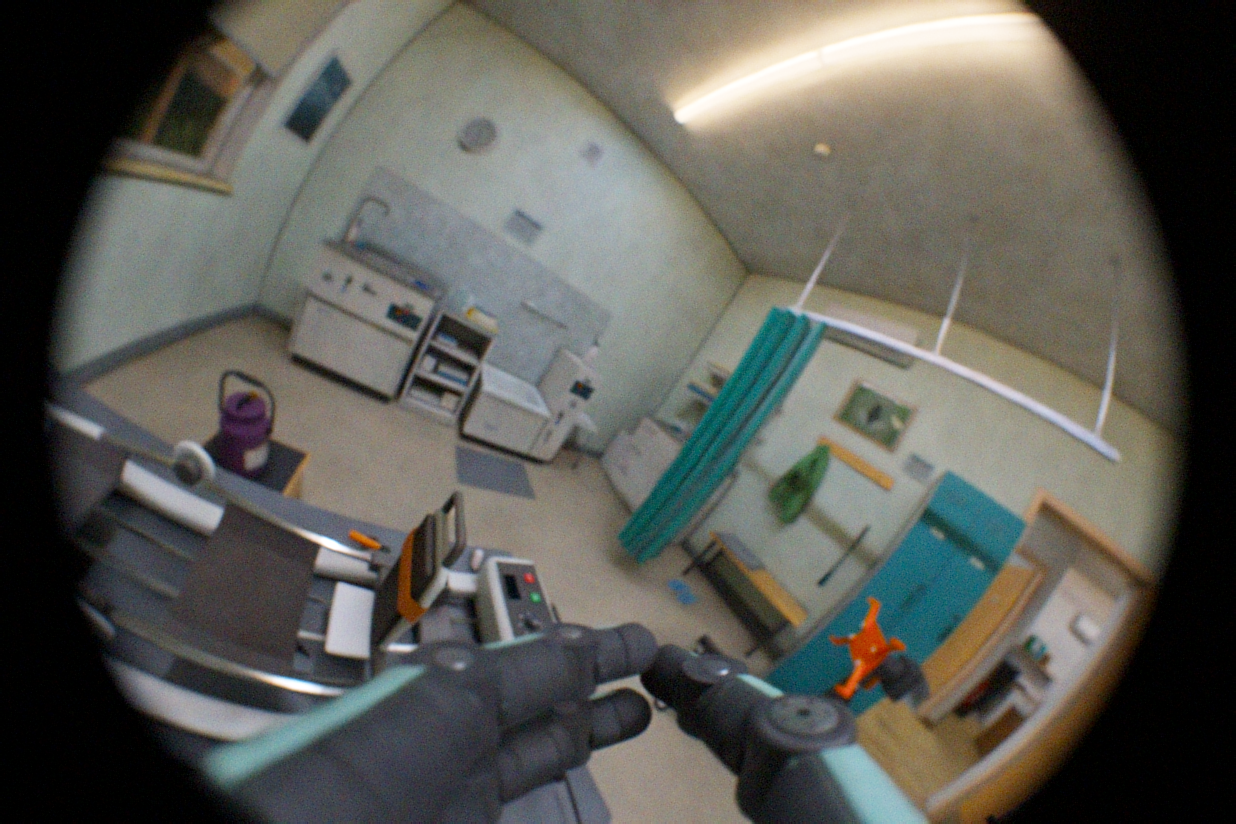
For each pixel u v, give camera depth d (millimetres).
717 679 66
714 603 1960
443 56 1031
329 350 1362
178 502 127
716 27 723
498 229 1976
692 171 2152
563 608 1241
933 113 472
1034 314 688
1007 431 943
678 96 1368
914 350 950
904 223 1164
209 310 719
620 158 2072
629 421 3524
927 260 1232
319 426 1123
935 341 1509
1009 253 643
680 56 1018
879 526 1491
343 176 1196
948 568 827
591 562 1708
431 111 1261
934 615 774
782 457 2277
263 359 1056
